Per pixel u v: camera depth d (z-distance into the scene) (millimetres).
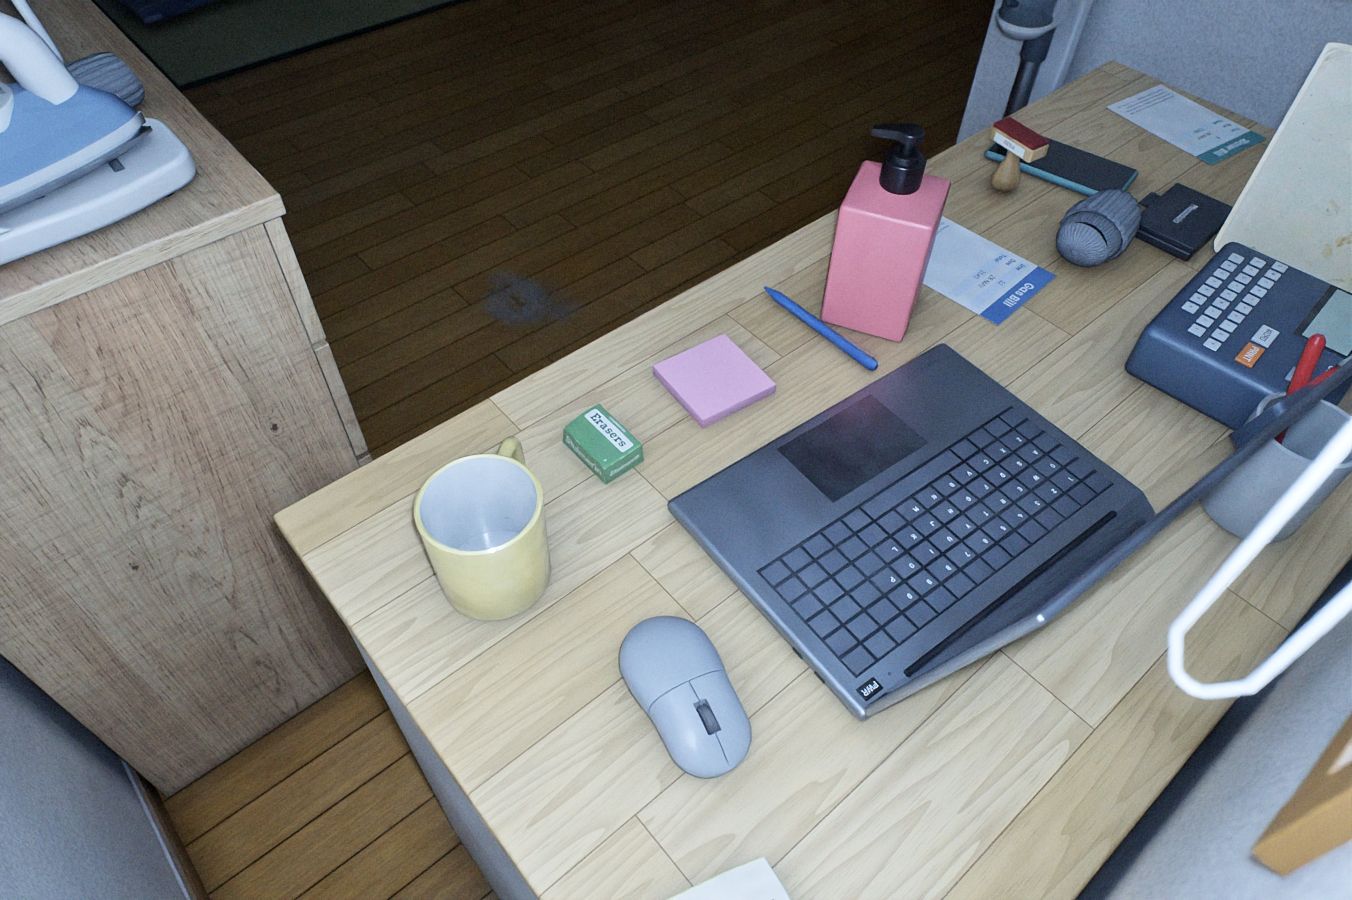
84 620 958
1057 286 874
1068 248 875
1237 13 1326
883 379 767
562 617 628
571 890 515
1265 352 736
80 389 804
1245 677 609
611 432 713
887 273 766
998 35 1631
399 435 1658
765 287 853
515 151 2278
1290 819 255
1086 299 862
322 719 1304
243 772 1252
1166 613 640
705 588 646
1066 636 627
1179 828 487
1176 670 239
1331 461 179
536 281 1950
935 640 607
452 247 2020
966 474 700
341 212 2096
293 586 1142
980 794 555
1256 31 1319
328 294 1908
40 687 973
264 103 2403
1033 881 523
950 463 707
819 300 853
